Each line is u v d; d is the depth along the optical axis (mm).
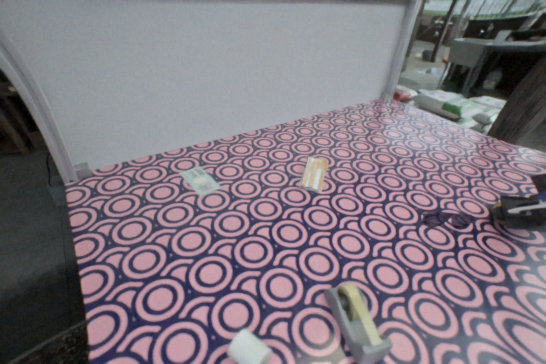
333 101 1464
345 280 636
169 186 880
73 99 799
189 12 865
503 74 4589
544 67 2119
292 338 525
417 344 526
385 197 898
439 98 2603
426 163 1091
